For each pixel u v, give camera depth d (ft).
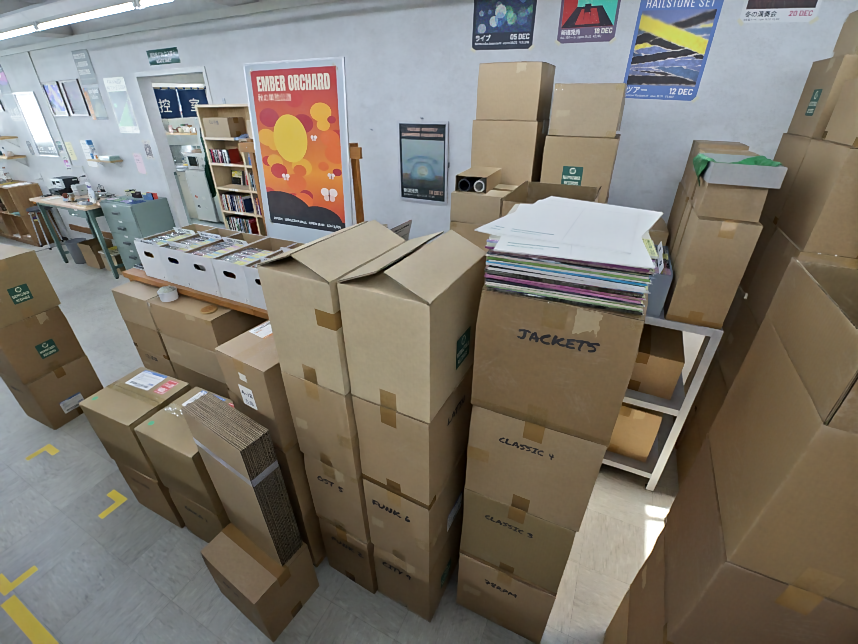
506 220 2.918
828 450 1.691
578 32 6.655
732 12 5.706
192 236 6.821
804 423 1.793
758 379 2.399
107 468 7.049
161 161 13.026
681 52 6.179
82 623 4.875
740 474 2.328
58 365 7.733
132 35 11.116
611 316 2.517
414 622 4.967
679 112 6.546
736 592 2.271
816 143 4.497
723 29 5.837
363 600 5.194
